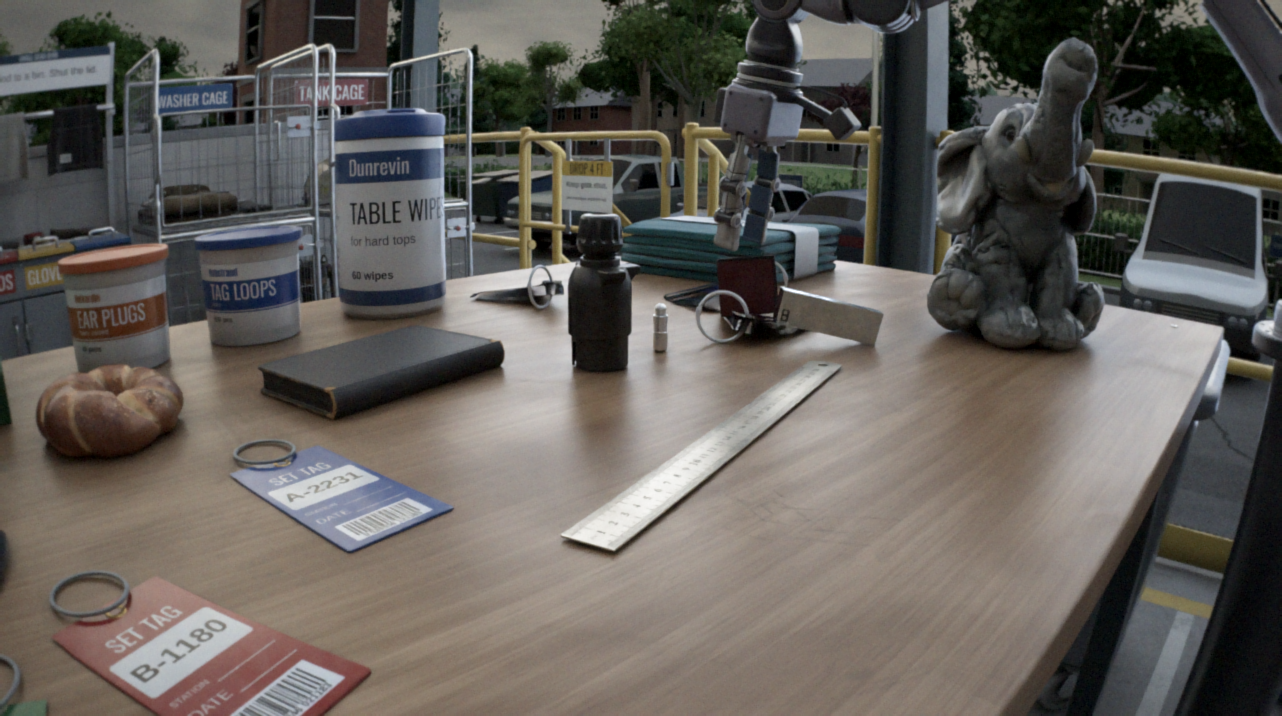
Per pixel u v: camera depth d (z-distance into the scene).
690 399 0.523
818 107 0.738
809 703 0.229
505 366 0.590
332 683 0.224
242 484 0.364
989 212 0.692
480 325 0.721
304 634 0.249
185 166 3.114
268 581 0.280
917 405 0.516
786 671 0.246
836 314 0.663
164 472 0.370
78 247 2.383
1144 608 1.712
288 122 2.702
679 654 0.255
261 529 0.321
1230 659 0.625
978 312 0.686
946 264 0.744
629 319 0.581
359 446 0.425
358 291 0.732
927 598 0.287
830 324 0.665
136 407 0.398
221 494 0.352
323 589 0.280
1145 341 0.720
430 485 0.380
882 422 0.483
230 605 0.260
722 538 0.337
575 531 0.335
